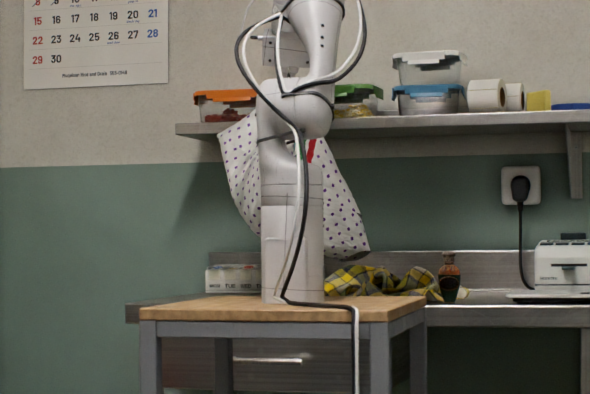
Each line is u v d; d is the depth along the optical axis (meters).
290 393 2.809
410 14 2.763
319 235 1.791
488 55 2.714
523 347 2.675
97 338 2.938
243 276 2.733
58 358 2.964
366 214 2.775
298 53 2.378
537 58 2.686
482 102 2.516
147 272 2.909
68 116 2.975
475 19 2.724
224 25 2.878
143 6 2.929
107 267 2.937
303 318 1.622
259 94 1.769
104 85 2.949
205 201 2.877
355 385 1.567
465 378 2.706
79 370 2.948
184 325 1.664
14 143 3.012
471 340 2.705
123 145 2.935
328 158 2.448
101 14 2.957
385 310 1.597
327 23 1.841
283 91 1.778
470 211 2.714
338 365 2.251
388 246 2.760
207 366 2.317
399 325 1.689
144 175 2.919
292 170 1.772
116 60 2.943
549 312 2.148
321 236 1.797
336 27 1.858
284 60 2.386
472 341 2.704
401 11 2.768
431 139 2.742
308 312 1.621
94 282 2.944
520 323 2.161
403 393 2.741
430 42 2.749
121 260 2.928
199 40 2.893
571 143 2.653
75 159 2.967
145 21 2.926
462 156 2.723
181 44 2.904
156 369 1.672
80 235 2.958
